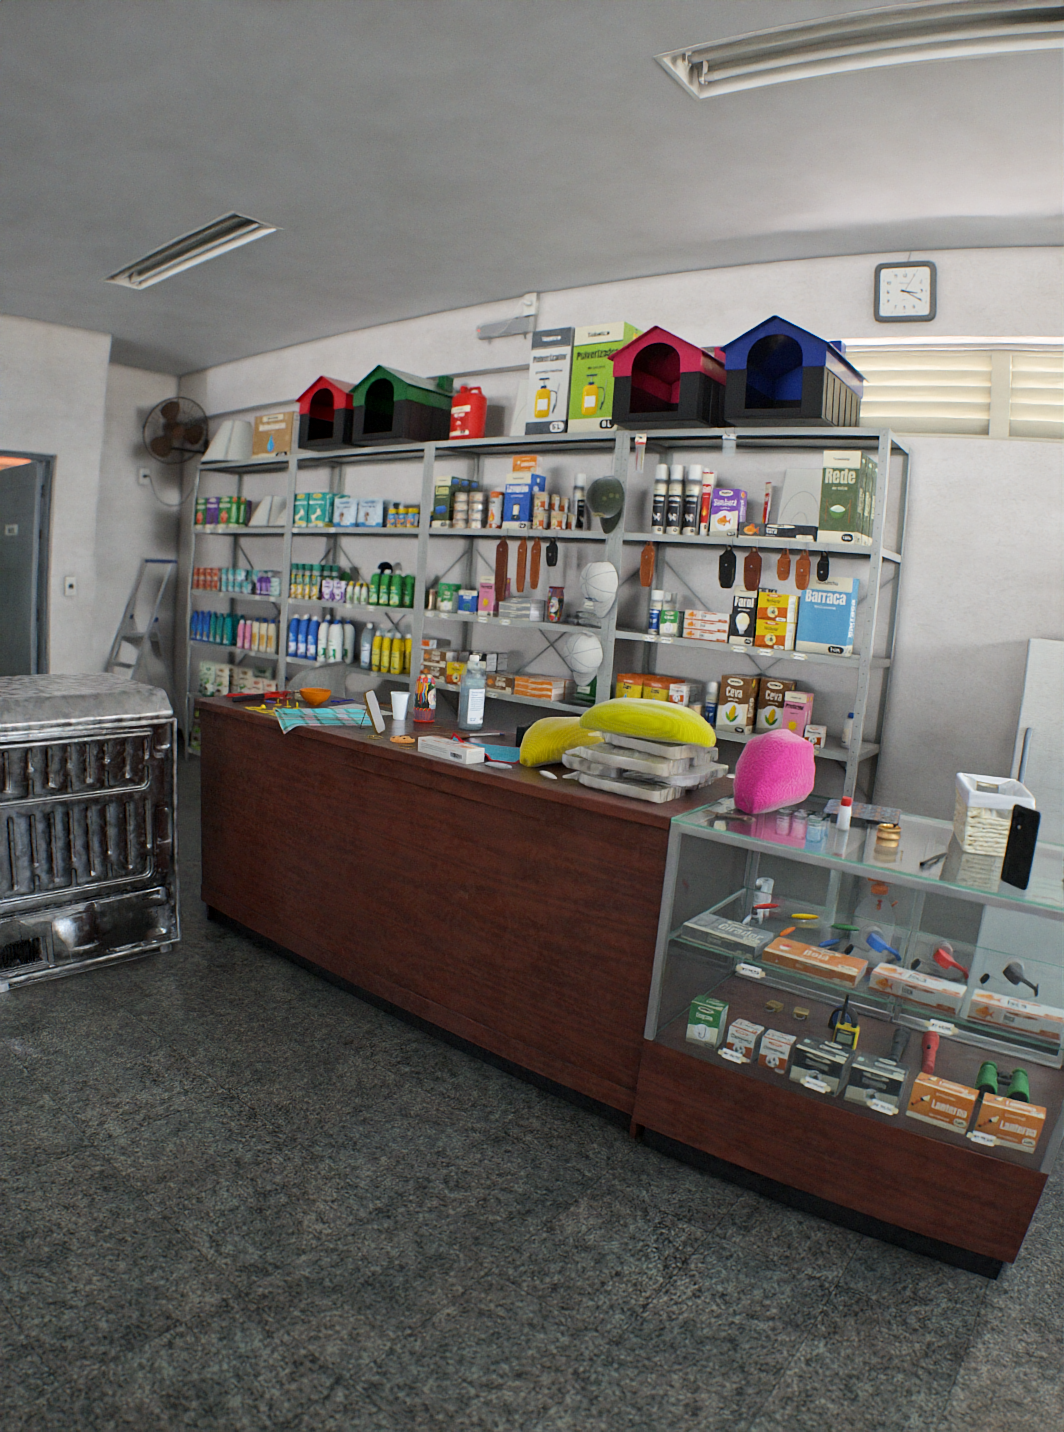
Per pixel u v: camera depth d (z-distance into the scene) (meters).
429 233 3.422
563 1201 1.856
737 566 3.772
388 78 2.169
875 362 3.329
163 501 6.396
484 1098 2.272
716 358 3.259
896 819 1.995
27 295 4.103
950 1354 1.346
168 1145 1.890
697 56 1.975
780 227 3.038
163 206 3.074
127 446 6.051
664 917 1.967
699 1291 1.570
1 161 2.504
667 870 1.953
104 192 2.888
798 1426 1.208
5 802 2.426
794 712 3.279
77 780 2.600
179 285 4.106
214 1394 1.199
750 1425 1.218
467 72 2.131
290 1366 1.294
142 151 2.569
